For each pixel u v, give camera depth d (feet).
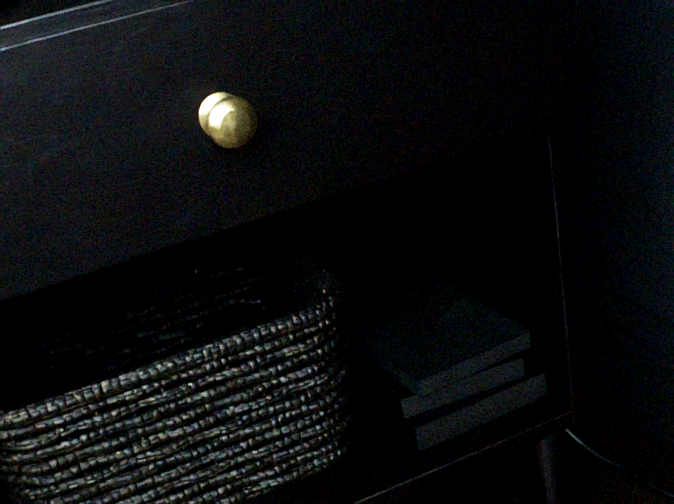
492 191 2.560
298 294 2.728
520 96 2.061
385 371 2.601
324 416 2.407
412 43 1.920
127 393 2.130
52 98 1.679
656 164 2.749
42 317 2.866
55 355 2.913
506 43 2.004
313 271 2.487
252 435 2.323
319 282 2.497
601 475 2.995
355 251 3.478
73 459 2.139
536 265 2.457
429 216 3.032
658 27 2.541
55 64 1.662
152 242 1.842
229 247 3.034
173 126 1.784
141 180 1.794
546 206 2.311
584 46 2.899
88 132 1.725
